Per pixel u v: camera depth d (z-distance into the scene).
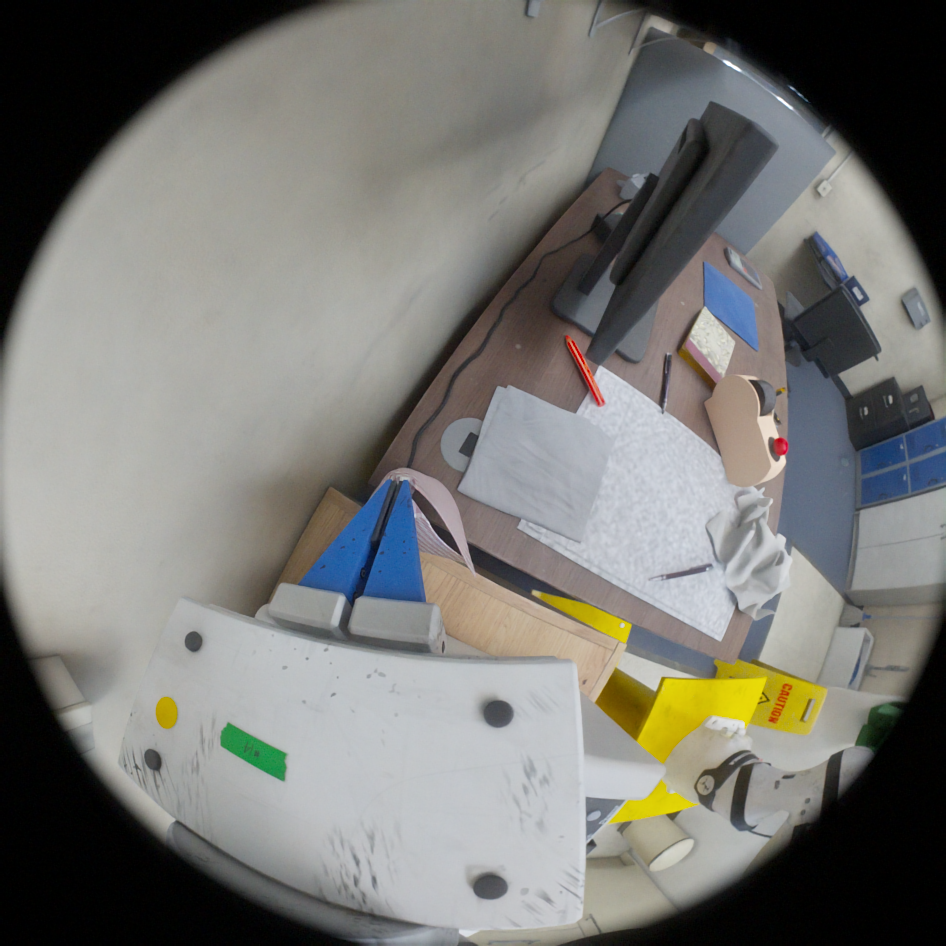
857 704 0.354
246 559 0.290
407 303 0.359
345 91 0.087
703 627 0.399
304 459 0.330
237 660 0.056
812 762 0.370
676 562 0.419
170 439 0.141
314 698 0.053
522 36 0.111
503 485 0.418
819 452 1.472
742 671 0.914
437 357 0.592
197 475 0.178
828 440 1.526
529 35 0.113
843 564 1.305
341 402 0.347
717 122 0.118
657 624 0.399
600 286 0.511
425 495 0.160
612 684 0.657
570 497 0.420
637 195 0.289
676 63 0.239
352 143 0.129
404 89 0.115
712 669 1.072
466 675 0.060
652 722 0.369
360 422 0.427
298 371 0.244
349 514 0.422
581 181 0.768
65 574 0.066
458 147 0.219
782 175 0.362
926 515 0.594
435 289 0.405
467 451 0.425
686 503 0.442
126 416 0.100
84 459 0.077
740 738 0.307
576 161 0.575
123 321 0.076
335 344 0.274
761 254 1.458
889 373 1.092
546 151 0.391
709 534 0.435
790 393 1.537
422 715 0.052
